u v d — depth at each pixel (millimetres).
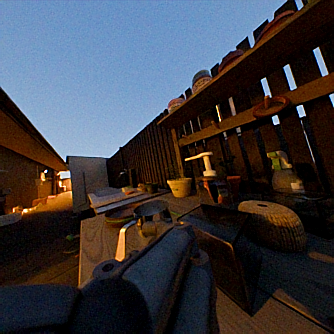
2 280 767
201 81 406
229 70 312
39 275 780
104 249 170
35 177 4149
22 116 1617
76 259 899
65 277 738
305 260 116
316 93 269
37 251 1068
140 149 1206
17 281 746
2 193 2375
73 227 1553
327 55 287
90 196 869
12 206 2634
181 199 424
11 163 2796
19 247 1175
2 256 1047
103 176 2562
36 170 4310
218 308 84
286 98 283
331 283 93
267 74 341
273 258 123
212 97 423
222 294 93
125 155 1614
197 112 522
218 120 519
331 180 297
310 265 110
